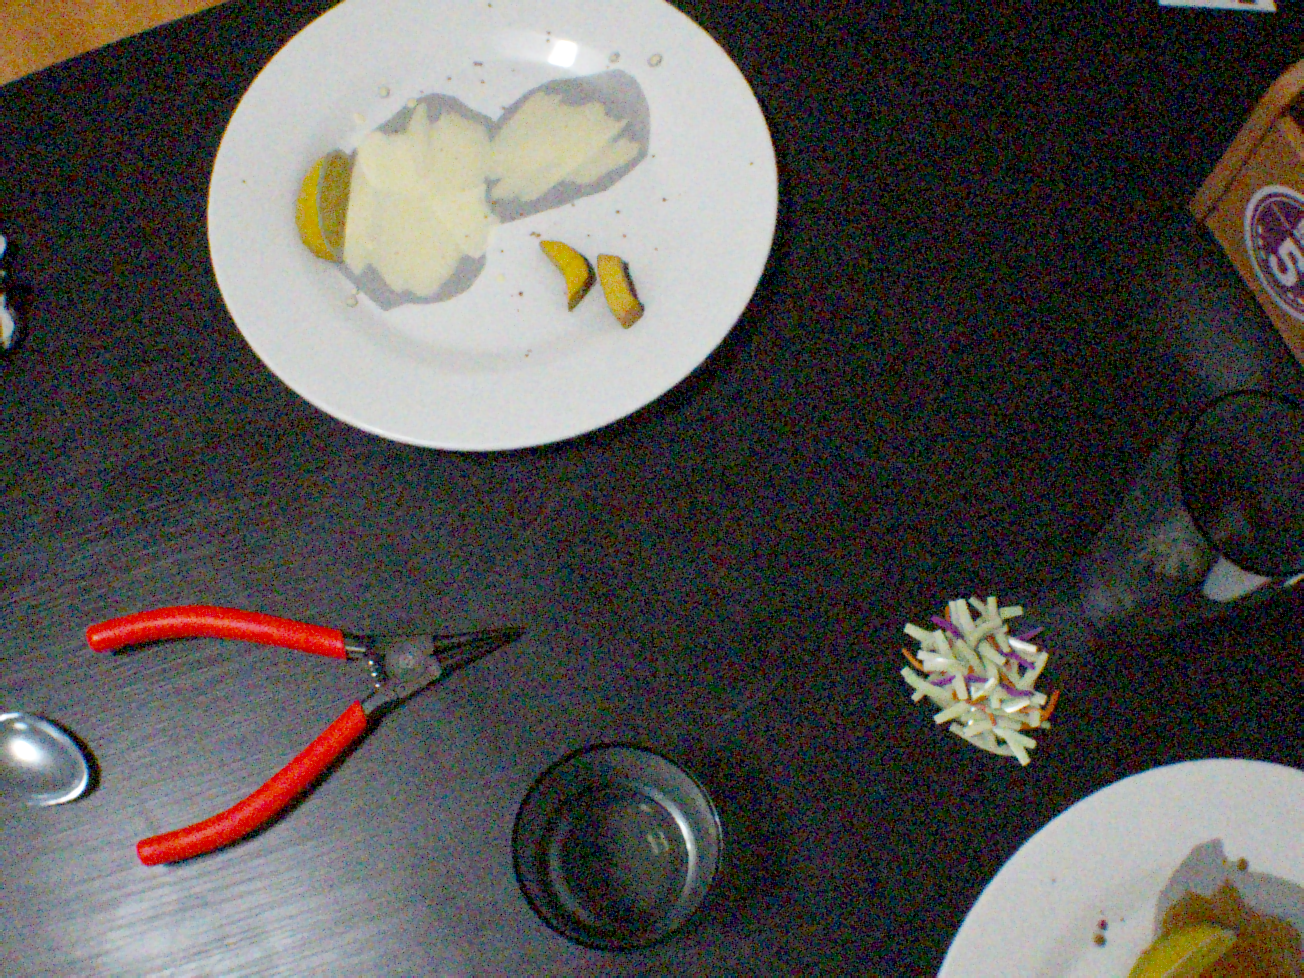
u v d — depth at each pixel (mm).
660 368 627
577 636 609
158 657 597
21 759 576
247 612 589
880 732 598
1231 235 675
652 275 657
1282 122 599
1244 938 561
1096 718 603
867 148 701
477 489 630
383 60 691
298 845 572
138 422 635
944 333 666
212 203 647
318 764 569
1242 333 673
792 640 611
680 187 674
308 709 593
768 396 651
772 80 713
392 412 616
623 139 687
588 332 647
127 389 641
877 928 569
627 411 617
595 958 561
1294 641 618
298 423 638
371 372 627
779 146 699
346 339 635
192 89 702
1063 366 662
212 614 585
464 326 650
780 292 670
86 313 654
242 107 667
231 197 651
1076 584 625
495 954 560
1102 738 600
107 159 685
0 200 676
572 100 696
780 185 691
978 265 680
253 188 657
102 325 652
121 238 669
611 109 694
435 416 617
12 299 656
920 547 628
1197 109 721
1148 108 719
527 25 701
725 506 632
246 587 610
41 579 607
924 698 604
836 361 658
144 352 648
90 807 572
